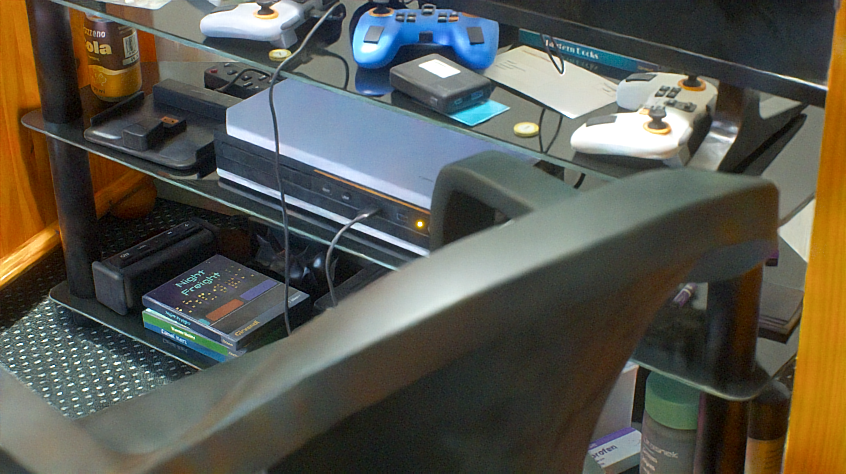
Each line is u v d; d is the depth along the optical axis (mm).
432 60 1664
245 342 2016
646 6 1477
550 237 836
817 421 1256
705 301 1655
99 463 950
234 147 1867
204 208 2481
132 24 1831
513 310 818
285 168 1823
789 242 2051
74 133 2017
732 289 1486
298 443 805
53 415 1012
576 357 970
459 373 892
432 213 1371
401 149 1791
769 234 952
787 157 1515
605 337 982
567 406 1024
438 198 1356
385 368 797
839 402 1239
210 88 2123
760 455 1676
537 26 1561
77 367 2121
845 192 1156
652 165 1507
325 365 789
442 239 1370
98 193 2326
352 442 900
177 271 2167
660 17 1472
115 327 2112
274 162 1833
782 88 1424
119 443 1288
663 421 1680
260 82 2092
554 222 848
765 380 1534
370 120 1855
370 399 802
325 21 1820
